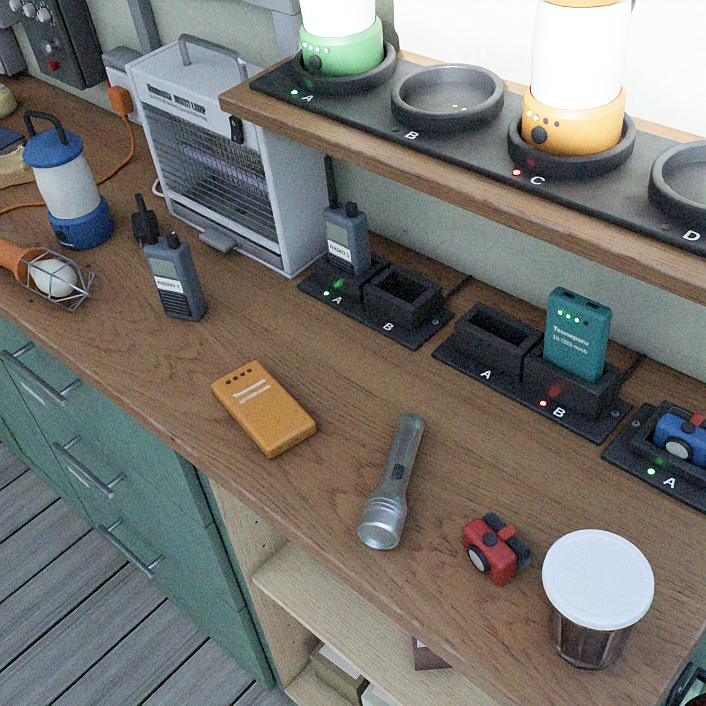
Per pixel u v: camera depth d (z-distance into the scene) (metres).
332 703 1.527
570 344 0.892
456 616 0.778
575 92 0.699
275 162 1.039
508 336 0.996
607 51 0.676
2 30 1.655
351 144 0.831
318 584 1.265
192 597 1.545
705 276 0.638
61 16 1.395
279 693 1.661
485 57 0.900
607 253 0.677
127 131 1.523
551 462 0.895
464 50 0.914
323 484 0.903
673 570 0.791
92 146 1.496
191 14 1.225
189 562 1.384
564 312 0.870
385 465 0.879
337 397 0.994
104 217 1.258
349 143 0.832
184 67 1.113
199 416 0.994
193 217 1.259
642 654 0.736
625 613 0.651
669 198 0.673
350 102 0.877
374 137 0.836
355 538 0.850
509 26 0.856
